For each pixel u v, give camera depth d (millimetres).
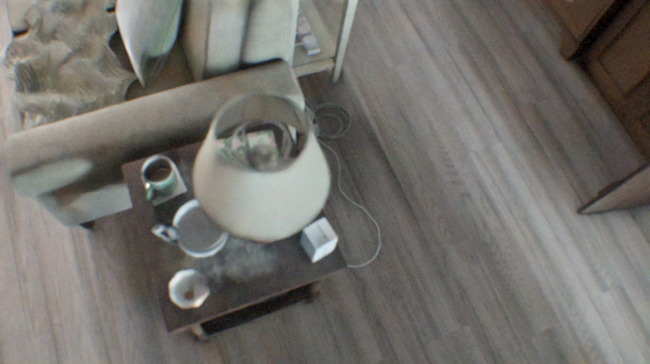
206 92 1564
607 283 2113
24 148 1421
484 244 2129
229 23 1464
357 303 1967
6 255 1892
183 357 1814
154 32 1592
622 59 2337
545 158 2349
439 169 2260
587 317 2038
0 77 2222
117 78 1735
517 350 1952
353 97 2373
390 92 2409
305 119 969
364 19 2588
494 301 2028
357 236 2085
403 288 2012
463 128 2368
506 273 2084
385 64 2477
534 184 2281
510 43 2634
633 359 1980
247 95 980
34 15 1825
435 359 1906
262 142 1487
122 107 1524
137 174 1424
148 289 1903
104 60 1744
